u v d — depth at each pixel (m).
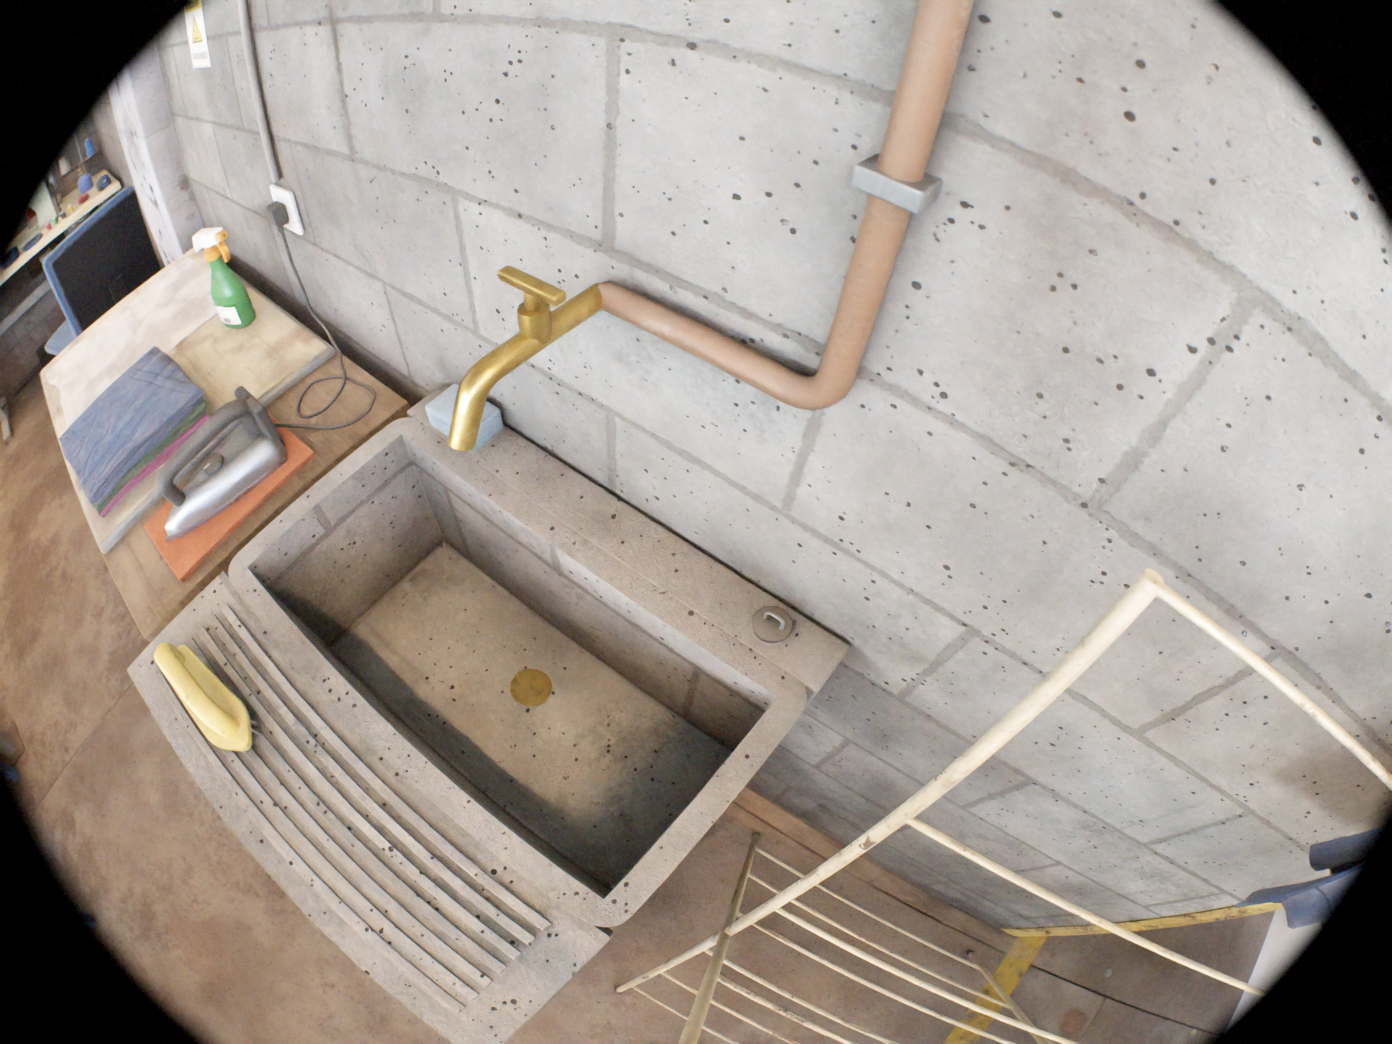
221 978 0.934
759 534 0.667
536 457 0.806
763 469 0.590
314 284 0.938
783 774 1.197
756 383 0.472
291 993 0.968
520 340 0.465
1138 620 0.429
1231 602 0.357
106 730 1.230
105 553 0.722
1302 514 0.281
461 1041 0.425
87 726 1.217
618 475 0.756
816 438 0.521
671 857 0.562
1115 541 0.400
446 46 0.414
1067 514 0.414
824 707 0.868
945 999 1.121
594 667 0.937
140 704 1.301
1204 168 0.207
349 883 0.501
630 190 0.443
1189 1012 1.002
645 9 0.314
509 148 0.474
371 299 0.837
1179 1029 0.973
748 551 0.702
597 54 0.360
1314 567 0.291
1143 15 0.168
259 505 0.797
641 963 1.160
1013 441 0.404
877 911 1.256
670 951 1.182
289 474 0.824
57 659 1.299
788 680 0.674
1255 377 0.259
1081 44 0.201
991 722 0.649
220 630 0.628
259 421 0.766
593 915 0.522
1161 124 0.206
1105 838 0.669
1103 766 0.575
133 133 0.884
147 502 0.765
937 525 0.504
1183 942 1.146
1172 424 0.316
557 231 0.521
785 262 0.416
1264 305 0.230
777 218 0.393
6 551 1.452
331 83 0.526
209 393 0.884
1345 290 0.188
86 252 1.217
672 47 0.329
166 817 1.147
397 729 0.626
